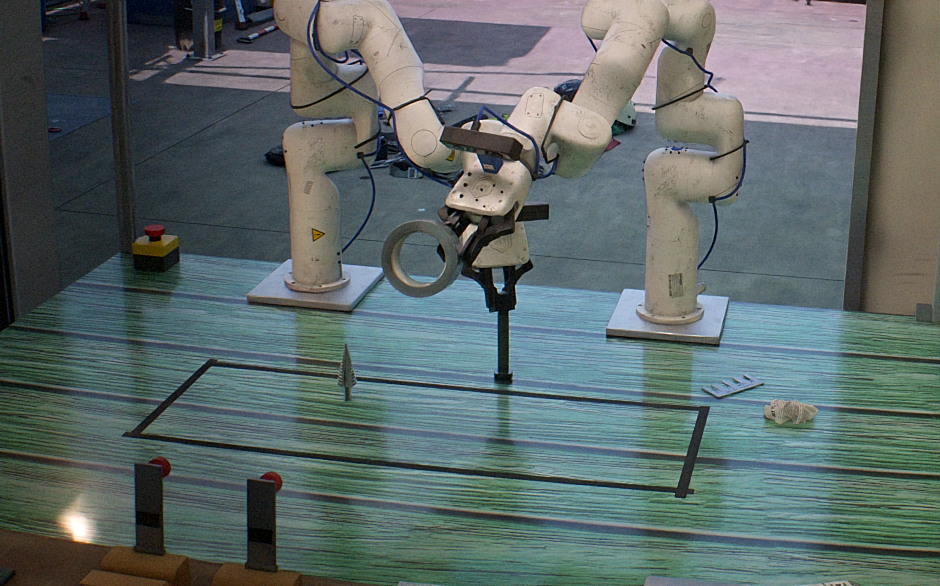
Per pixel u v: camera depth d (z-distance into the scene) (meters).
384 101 2.233
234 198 5.613
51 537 1.540
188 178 5.831
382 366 2.265
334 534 1.746
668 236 2.477
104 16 9.320
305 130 2.471
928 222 2.976
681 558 1.767
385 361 2.286
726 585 1.472
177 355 2.231
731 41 9.790
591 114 2.103
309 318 2.435
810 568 1.765
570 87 7.079
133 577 1.359
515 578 1.688
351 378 2.118
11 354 2.165
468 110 7.348
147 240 2.600
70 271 4.667
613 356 2.382
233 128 6.676
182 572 1.397
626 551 1.773
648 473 1.984
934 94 2.906
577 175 2.158
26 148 3.150
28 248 3.185
